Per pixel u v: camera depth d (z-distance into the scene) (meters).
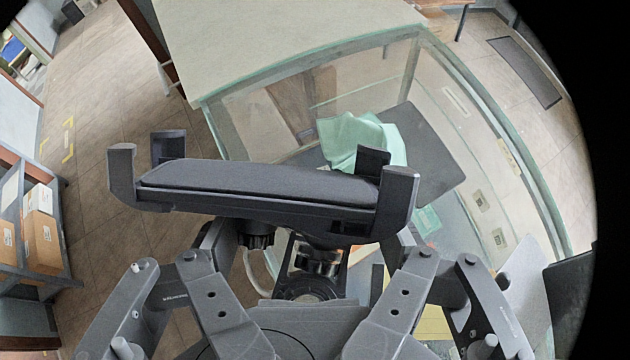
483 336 0.070
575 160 1.168
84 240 1.647
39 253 1.305
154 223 1.575
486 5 1.522
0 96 1.484
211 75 0.563
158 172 0.140
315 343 0.075
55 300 1.591
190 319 1.411
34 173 1.604
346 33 0.539
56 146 1.948
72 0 2.299
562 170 1.189
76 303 1.553
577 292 0.242
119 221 1.624
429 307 0.377
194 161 0.163
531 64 1.400
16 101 1.729
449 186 0.586
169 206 0.123
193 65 0.583
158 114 1.774
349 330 0.078
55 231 1.539
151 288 0.104
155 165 0.168
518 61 1.428
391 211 0.110
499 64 1.458
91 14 2.622
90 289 1.555
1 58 2.437
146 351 0.096
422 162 0.611
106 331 0.080
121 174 0.118
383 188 0.107
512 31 1.515
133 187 0.119
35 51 2.188
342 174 0.158
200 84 0.562
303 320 0.083
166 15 0.675
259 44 0.566
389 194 0.108
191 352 0.075
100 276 1.562
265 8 0.603
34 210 1.391
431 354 0.066
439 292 0.100
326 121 0.488
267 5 0.606
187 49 0.604
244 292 1.400
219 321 0.077
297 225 0.120
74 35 2.533
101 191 1.710
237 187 0.124
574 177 1.151
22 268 1.105
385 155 0.147
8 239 1.109
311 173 0.154
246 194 0.121
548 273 0.326
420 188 0.598
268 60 0.548
